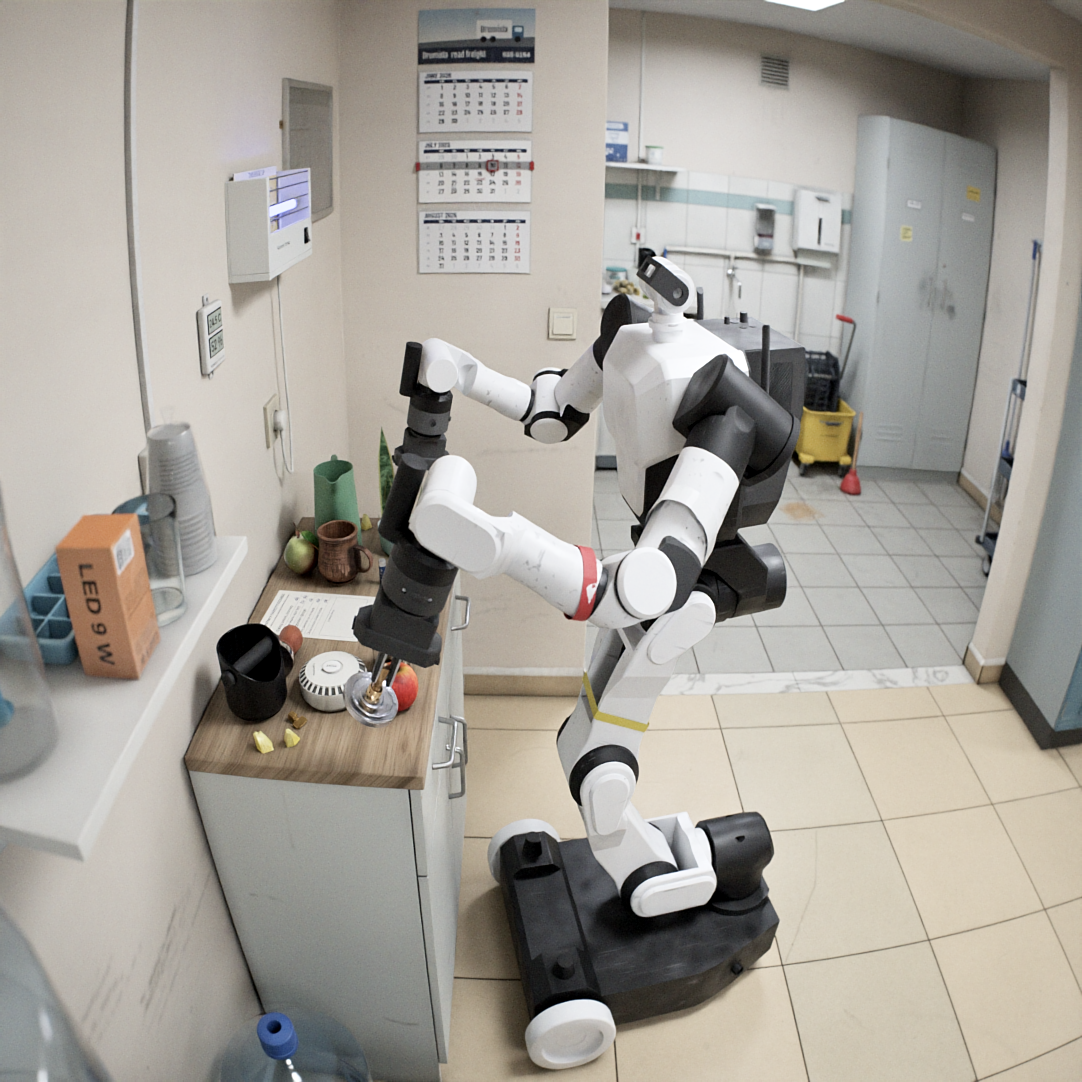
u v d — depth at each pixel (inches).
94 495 34.94
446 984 59.76
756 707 106.95
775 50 155.69
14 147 24.22
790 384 48.36
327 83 73.44
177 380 44.69
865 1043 61.61
